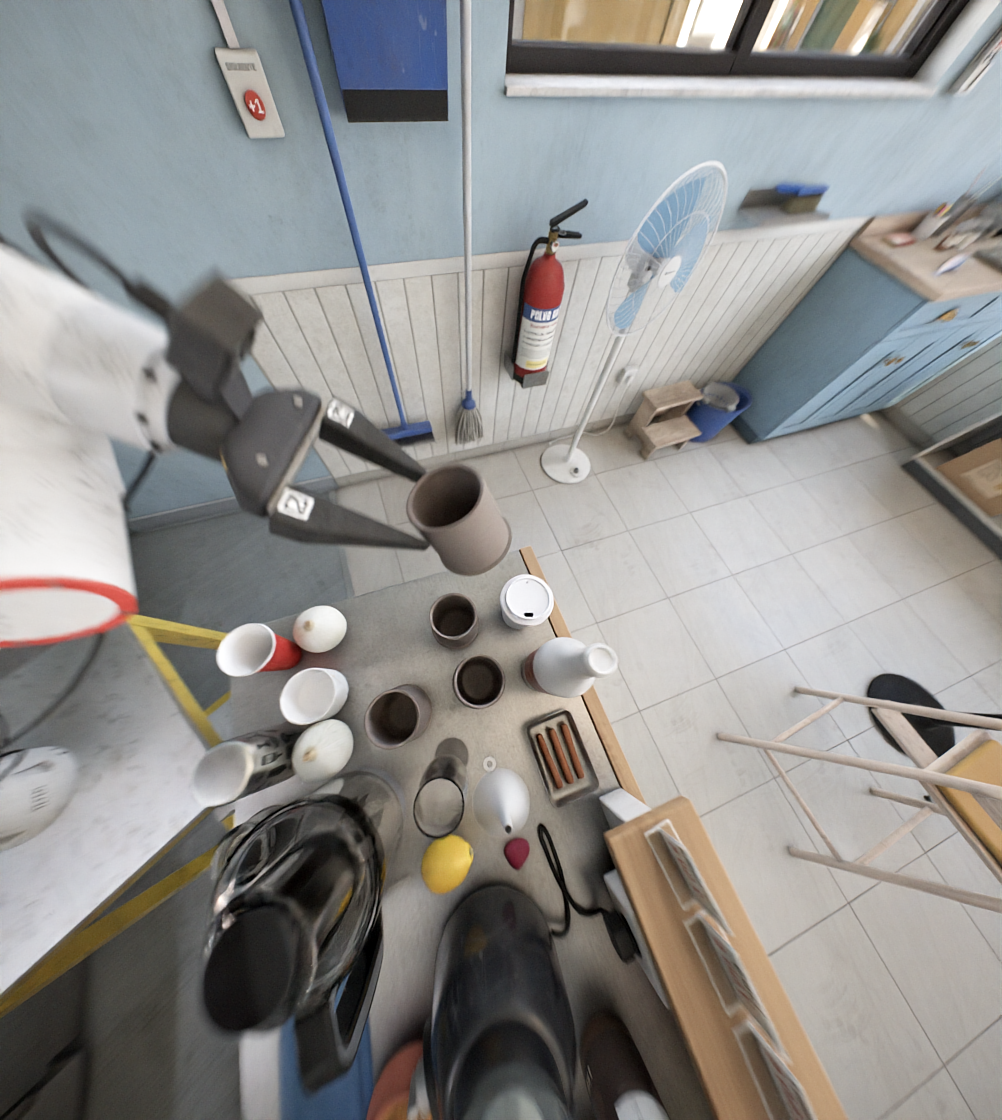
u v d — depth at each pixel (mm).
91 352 157
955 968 1095
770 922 1115
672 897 325
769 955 1080
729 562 1702
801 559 1738
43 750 504
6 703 542
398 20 581
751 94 862
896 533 1853
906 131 1082
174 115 629
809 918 1125
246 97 620
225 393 181
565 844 456
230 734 971
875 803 1284
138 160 661
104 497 214
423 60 628
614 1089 319
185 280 839
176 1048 919
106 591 187
